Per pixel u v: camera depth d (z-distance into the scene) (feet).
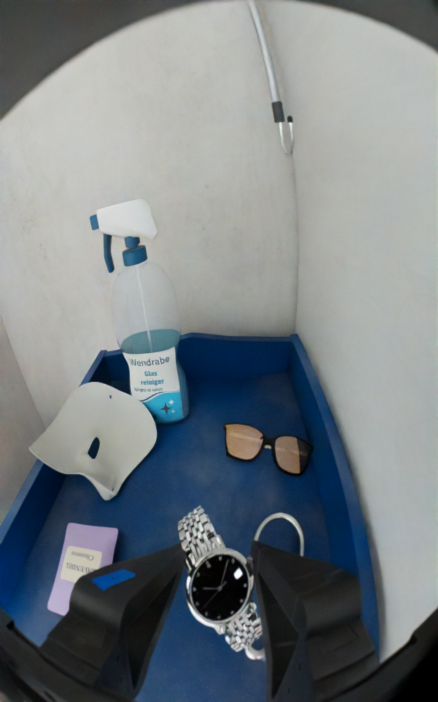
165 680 0.294
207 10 0.752
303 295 1.077
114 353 1.491
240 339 1.205
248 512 0.678
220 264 1.320
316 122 0.587
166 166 1.202
